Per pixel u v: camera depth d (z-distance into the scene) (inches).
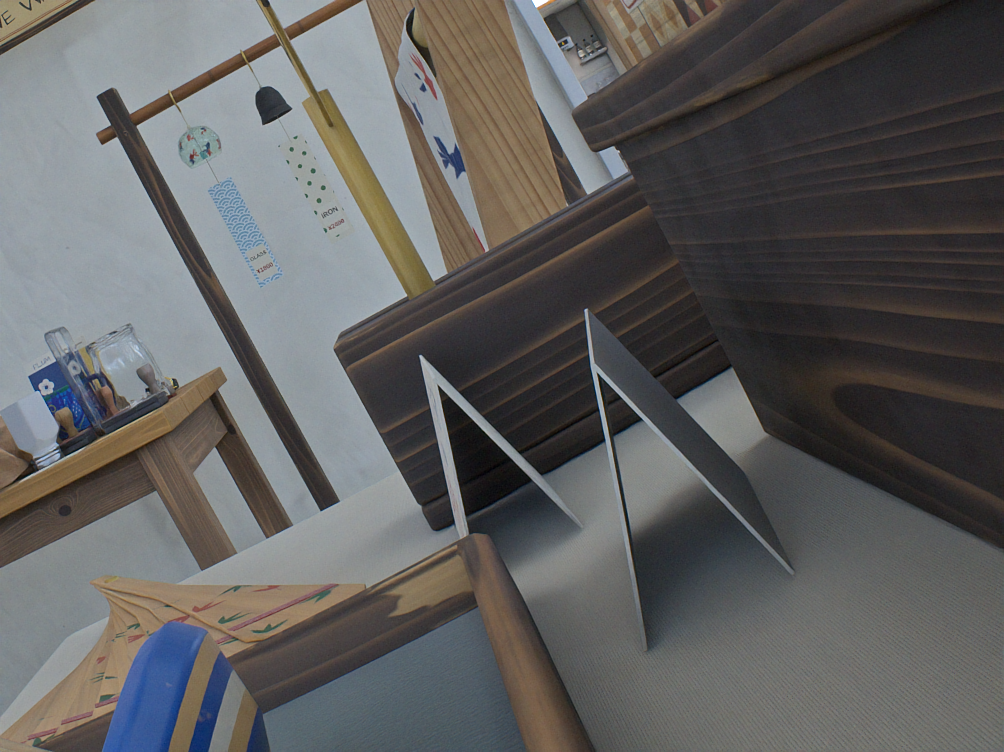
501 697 9.26
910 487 8.59
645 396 10.29
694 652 8.77
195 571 90.88
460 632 11.37
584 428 16.77
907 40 5.50
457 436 16.90
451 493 15.58
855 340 8.40
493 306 16.96
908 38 5.47
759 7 6.52
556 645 10.50
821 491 10.39
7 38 91.09
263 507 83.68
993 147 5.13
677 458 14.03
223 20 93.46
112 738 7.04
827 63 6.60
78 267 92.89
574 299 16.88
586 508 14.20
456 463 16.88
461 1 25.71
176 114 93.32
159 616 18.04
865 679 6.85
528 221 25.38
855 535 9.05
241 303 92.12
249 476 83.86
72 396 77.14
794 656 7.75
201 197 92.89
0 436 76.05
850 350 8.62
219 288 81.57
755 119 8.30
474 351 16.94
